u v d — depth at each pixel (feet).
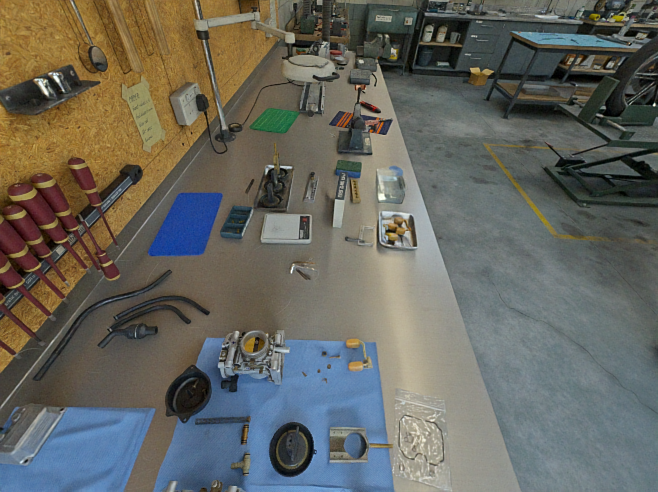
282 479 1.447
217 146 3.873
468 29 16.001
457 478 1.490
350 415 1.663
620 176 9.703
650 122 7.571
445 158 10.202
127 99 2.335
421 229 2.869
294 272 2.394
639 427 4.405
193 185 3.205
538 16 16.674
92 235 1.965
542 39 11.641
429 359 1.924
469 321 5.533
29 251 1.545
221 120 3.857
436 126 12.195
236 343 1.620
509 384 4.735
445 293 2.320
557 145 11.391
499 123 12.749
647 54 6.650
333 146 4.050
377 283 2.357
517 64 17.032
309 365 1.850
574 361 5.080
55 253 1.733
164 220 2.752
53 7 1.718
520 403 4.539
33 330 1.707
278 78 6.135
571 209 8.347
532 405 4.529
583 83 17.889
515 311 5.752
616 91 7.200
